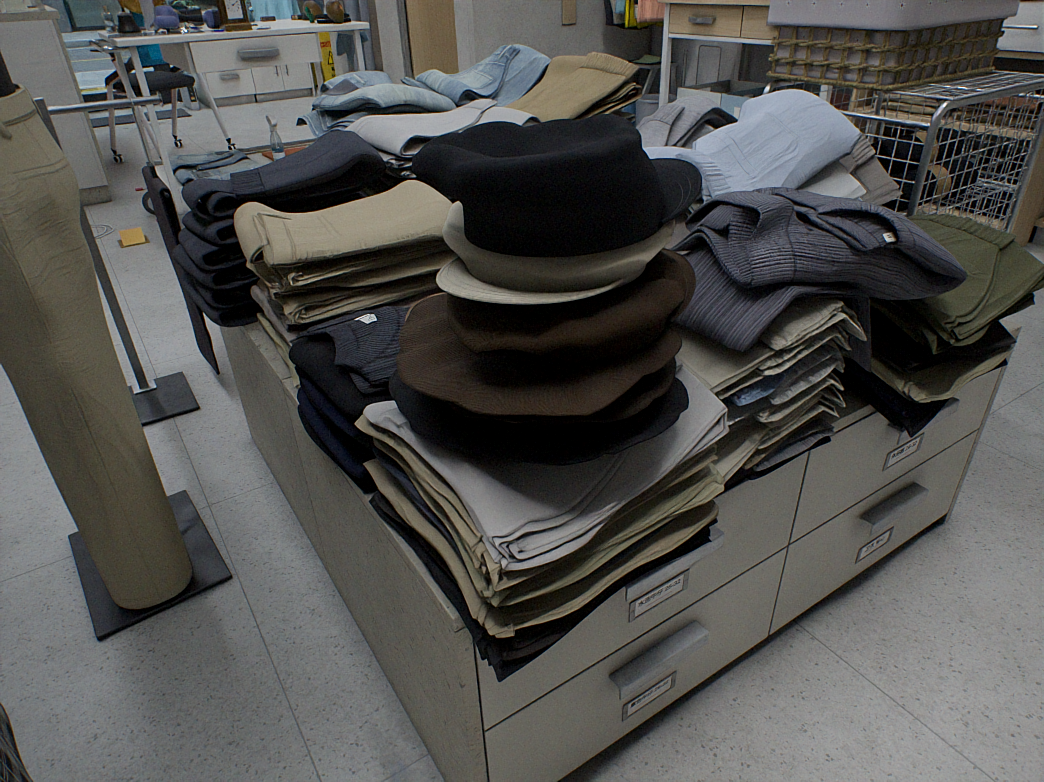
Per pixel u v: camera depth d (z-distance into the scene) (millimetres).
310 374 883
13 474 1681
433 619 767
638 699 1002
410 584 807
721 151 1165
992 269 1025
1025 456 1620
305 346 934
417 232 1084
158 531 1230
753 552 1007
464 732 810
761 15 3206
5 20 3200
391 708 1116
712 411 730
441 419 660
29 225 944
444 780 1010
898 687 1120
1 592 1355
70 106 1627
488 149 652
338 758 1048
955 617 1235
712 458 741
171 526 1262
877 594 1284
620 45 4562
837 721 1074
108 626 1260
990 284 1006
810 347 812
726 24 3378
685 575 921
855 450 1051
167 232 1836
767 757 1029
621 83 1667
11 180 922
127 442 1138
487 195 523
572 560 679
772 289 789
